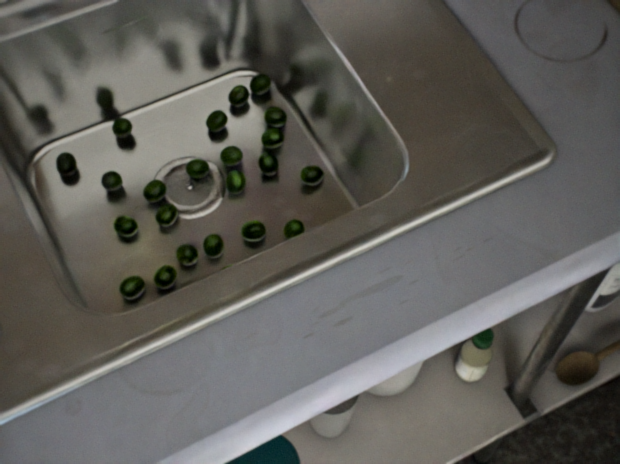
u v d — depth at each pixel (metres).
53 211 1.092
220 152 1.137
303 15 1.040
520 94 0.976
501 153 0.935
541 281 0.875
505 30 1.016
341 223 0.893
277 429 0.811
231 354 0.830
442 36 1.006
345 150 1.076
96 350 0.826
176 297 0.852
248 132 1.152
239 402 0.809
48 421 0.799
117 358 0.821
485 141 0.942
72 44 1.039
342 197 1.110
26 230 0.882
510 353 1.458
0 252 0.870
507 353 1.458
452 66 0.987
